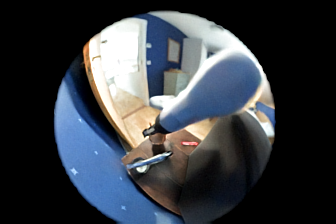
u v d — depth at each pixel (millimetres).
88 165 77
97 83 211
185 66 1529
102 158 187
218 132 117
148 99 1507
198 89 65
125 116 1312
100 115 505
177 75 1167
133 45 1399
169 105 137
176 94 1557
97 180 69
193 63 1304
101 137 310
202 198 58
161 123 161
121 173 247
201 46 759
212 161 105
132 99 1925
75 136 73
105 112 331
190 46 935
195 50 959
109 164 210
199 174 134
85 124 169
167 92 1653
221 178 53
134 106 1609
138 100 1855
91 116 273
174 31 522
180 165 305
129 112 1422
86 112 210
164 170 286
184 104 95
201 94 65
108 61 2223
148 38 494
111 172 175
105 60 1776
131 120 1234
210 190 57
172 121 131
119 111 1456
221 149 90
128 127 1102
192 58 1206
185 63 1456
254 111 870
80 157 60
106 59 1716
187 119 106
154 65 1050
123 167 334
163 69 1279
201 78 55
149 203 152
